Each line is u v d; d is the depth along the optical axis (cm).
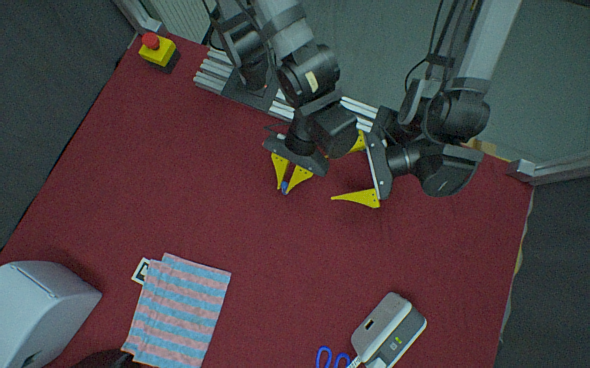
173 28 120.2
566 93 160.1
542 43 167.1
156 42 58.4
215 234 57.7
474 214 59.2
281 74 30.6
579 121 156.4
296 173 46.8
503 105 158.0
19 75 47.4
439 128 35.9
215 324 53.7
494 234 58.4
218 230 57.9
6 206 54.3
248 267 56.4
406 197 59.9
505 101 158.5
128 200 59.0
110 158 60.9
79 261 56.2
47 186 59.4
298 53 28.6
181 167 60.7
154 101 63.9
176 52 64.1
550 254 51.3
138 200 59.0
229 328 53.9
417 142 41.7
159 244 57.1
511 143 153.1
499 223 58.9
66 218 58.0
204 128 62.7
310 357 53.0
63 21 50.8
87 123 62.6
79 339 53.2
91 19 56.1
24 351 41.7
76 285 49.1
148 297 54.2
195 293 53.9
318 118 32.8
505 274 56.7
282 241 57.5
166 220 58.2
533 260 54.7
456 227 58.6
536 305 49.9
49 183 59.5
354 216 58.8
